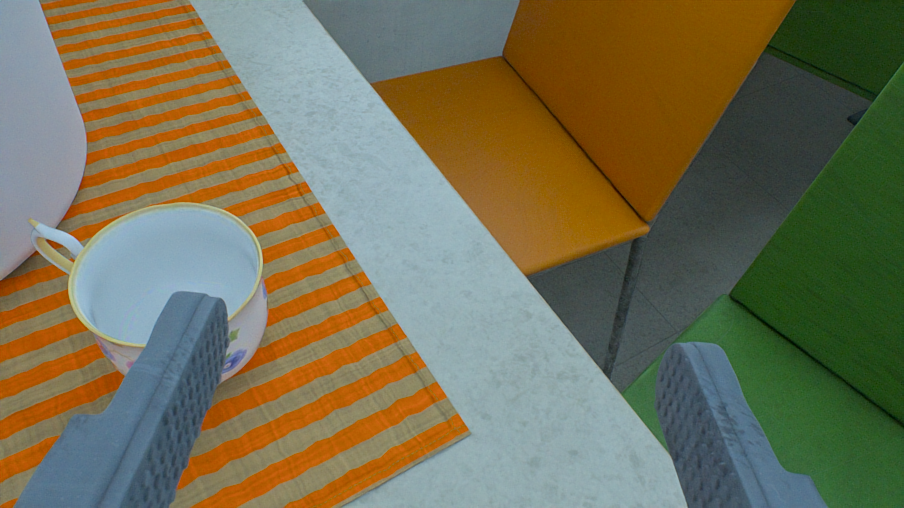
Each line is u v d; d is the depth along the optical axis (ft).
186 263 1.260
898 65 3.509
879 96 2.040
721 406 0.488
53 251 1.128
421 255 1.473
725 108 2.472
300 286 1.382
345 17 3.854
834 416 2.385
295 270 1.406
